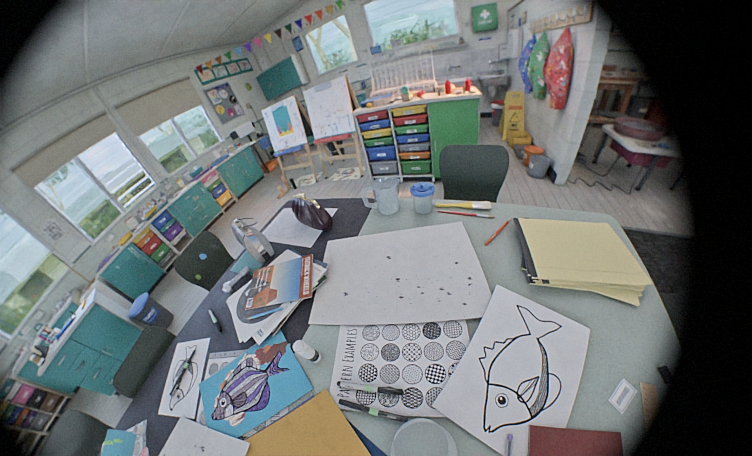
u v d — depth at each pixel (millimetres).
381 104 1515
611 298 237
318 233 772
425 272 484
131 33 1197
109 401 1205
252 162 3495
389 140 1692
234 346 534
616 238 273
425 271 486
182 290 2050
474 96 1043
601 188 955
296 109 2153
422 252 530
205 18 1709
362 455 264
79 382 941
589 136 1406
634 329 180
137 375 565
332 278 591
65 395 1299
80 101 1413
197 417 398
